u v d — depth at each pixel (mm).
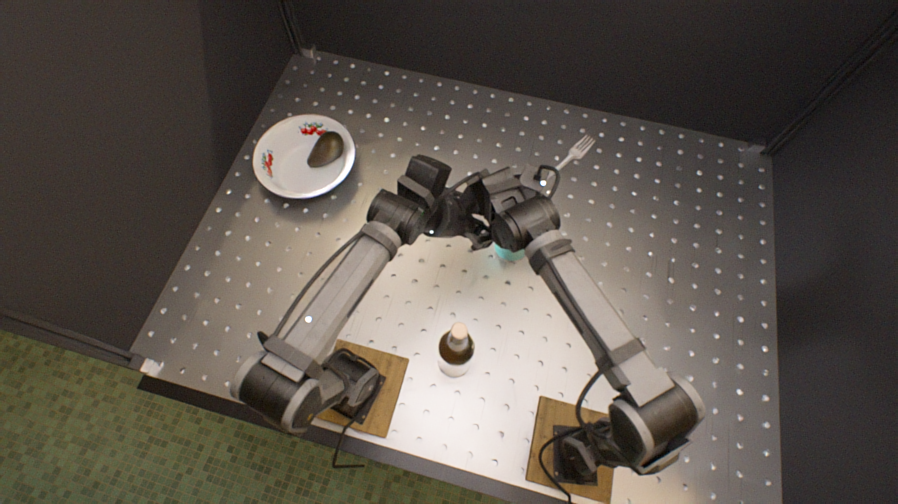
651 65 1087
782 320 995
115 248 872
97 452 1598
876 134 863
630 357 532
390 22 1177
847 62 948
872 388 740
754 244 1092
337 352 768
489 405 937
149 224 942
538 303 1027
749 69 1031
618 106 1222
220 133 1094
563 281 563
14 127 646
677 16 968
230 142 1140
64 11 674
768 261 1074
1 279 679
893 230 774
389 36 1218
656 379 520
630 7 978
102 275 857
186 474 1573
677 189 1153
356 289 589
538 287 1042
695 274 1059
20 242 693
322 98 1263
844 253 868
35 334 721
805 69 997
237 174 1168
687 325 1009
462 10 1091
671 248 1085
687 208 1131
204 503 1537
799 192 1046
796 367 919
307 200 1130
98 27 731
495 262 1067
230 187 1143
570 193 1145
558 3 1013
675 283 1049
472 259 1069
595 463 749
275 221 1105
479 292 1036
